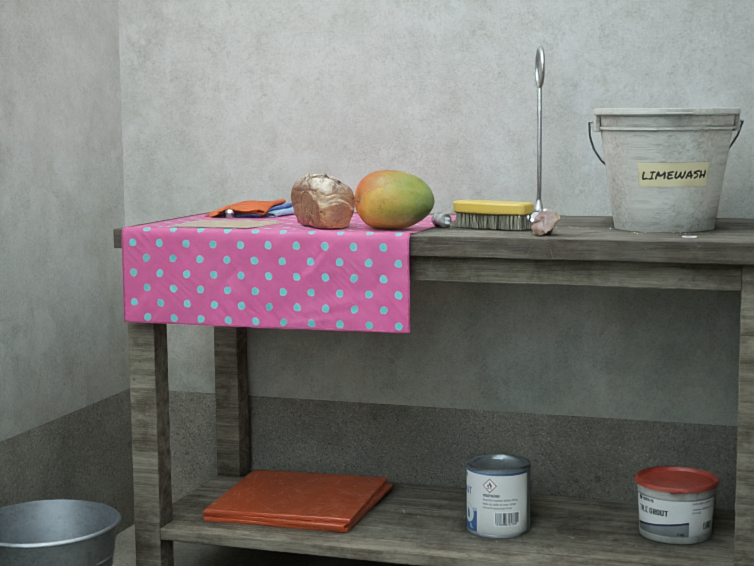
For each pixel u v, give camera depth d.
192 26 3.150
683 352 2.889
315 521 2.762
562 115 2.906
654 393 2.920
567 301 2.954
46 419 2.960
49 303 2.957
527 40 2.909
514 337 3.002
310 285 2.568
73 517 2.733
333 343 3.140
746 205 2.810
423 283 3.053
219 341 3.140
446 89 2.979
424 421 3.094
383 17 3.003
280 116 3.110
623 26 2.842
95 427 3.166
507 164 2.957
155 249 2.664
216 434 3.174
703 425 2.896
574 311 2.952
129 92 3.223
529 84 2.920
